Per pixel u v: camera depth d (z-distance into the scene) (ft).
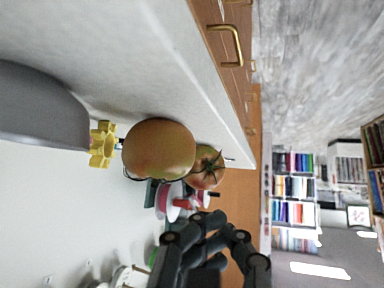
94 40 0.303
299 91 8.247
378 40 4.950
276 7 4.396
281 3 4.278
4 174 1.153
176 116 0.664
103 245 1.898
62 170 1.526
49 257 1.387
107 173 1.992
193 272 0.280
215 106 0.565
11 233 1.169
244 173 7.003
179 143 0.628
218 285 0.260
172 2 0.303
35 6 0.243
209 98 0.507
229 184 6.996
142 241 2.534
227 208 6.750
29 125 0.329
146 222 2.638
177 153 0.616
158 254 0.435
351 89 7.611
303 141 17.676
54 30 0.287
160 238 0.472
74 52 0.342
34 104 0.345
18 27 0.287
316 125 12.634
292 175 22.851
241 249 0.510
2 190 1.139
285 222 21.436
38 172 1.349
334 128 12.926
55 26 0.278
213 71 0.545
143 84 0.444
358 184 14.413
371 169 10.622
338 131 13.540
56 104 0.379
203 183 1.061
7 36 0.312
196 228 0.515
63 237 1.503
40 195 1.354
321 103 9.204
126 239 2.233
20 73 0.367
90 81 0.458
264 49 5.870
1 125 0.302
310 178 21.538
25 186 1.264
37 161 1.346
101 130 0.779
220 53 1.168
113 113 0.716
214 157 1.126
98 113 0.741
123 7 0.234
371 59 5.719
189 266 0.488
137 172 0.613
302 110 10.309
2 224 1.128
